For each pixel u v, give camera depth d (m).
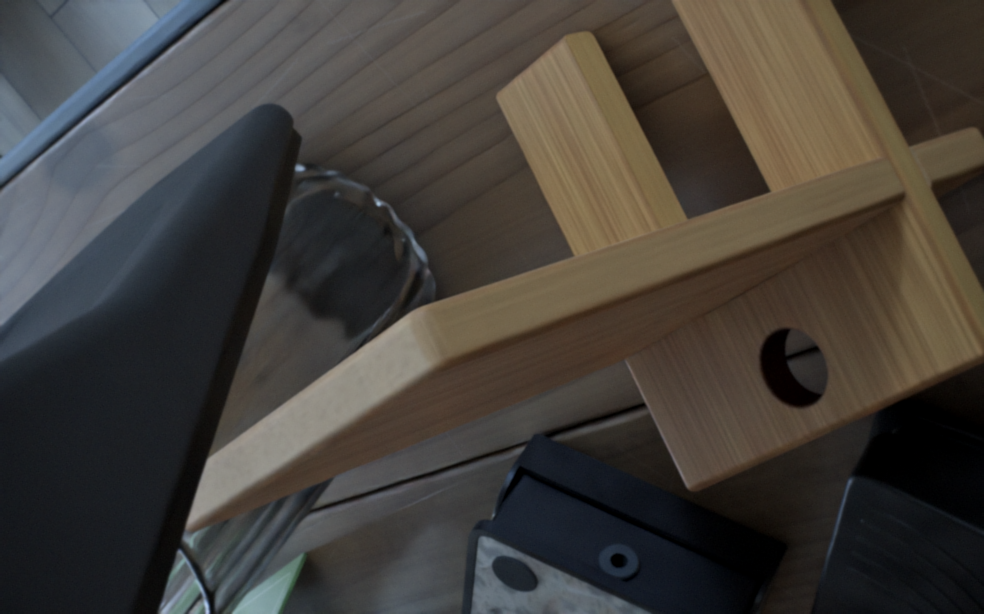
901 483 0.293
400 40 0.315
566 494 0.363
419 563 0.436
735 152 0.292
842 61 0.244
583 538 0.355
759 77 0.255
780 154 0.256
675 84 0.289
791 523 0.350
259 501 0.228
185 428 0.065
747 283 0.255
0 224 0.432
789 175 0.256
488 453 0.392
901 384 0.249
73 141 0.390
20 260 0.438
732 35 0.257
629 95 0.296
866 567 0.309
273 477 0.206
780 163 0.256
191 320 0.070
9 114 2.214
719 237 0.209
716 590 0.347
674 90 0.290
